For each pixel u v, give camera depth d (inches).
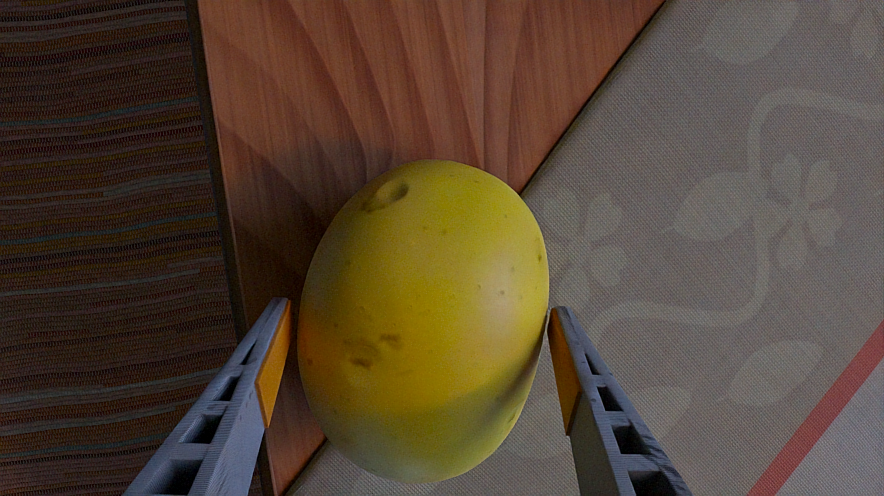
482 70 7.34
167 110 34.87
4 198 34.25
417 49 7.24
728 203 7.77
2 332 34.79
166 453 3.90
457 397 5.00
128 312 35.50
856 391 8.19
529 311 5.29
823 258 7.98
